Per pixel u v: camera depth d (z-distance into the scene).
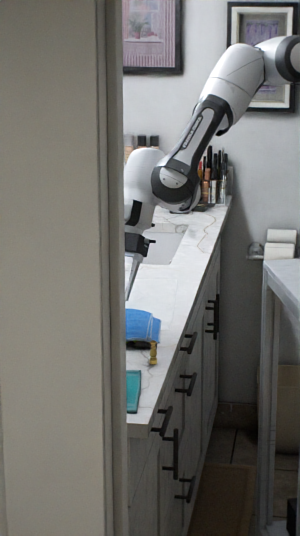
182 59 3.634
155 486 2.482
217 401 3.964
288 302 2.658
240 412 3.983
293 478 3.648
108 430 1.235
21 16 1.028
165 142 3.731
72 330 1.129
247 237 3.785
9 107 1.054
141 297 2.696
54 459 1.173
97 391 1.151
